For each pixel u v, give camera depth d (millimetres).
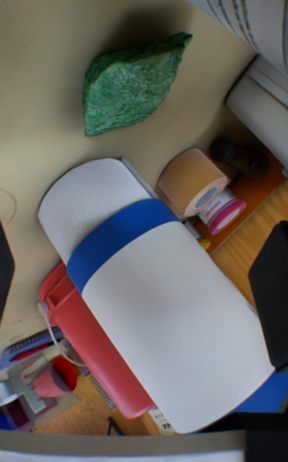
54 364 882
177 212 503
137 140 272
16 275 325
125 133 253
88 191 233
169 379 186
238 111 296
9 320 413
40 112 181
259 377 175
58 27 143
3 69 143
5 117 168
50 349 724
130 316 200
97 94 166
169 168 343
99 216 225
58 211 238
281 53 66
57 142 212
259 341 190
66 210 234
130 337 201
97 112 179
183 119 291
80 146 231
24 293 375
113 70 157
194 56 226
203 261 219
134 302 200
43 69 158
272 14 56
